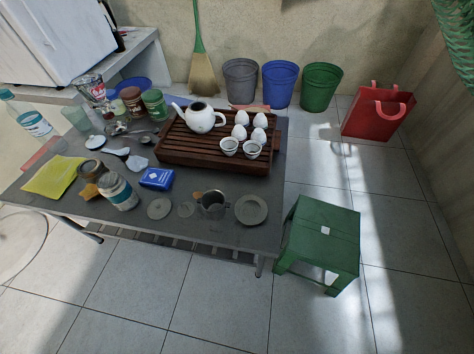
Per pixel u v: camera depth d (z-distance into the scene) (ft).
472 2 1.825
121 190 1.643
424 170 3.818
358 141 4.403
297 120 4.909
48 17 2.733
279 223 1.737
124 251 3.130
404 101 3.904
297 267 2.904
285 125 2.518
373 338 2.401
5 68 3.029
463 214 2.963
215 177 2.063
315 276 2.825
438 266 2.848
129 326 2.554
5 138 3.623
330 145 4.358
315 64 4.868
